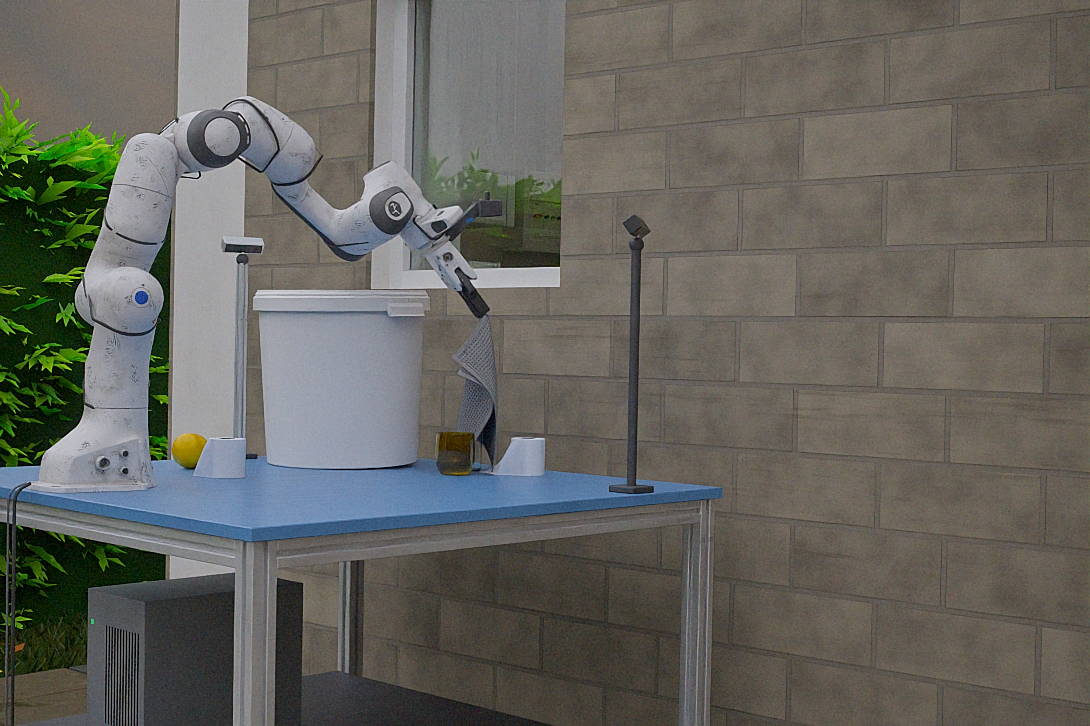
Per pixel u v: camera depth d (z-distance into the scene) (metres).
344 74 3.981
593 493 2.801
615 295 3.389
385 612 3.873
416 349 3.295
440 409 3.746
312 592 4.059
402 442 3.268
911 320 2.915
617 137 3.386
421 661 3.788
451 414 3.721
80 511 2.511
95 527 2.516
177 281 4.458
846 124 3.009
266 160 2.869
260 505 2.482
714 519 2.976
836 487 3.022
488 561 3.639
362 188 3.934
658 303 3.311
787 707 3.094
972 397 2.833
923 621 2.897
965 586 2.841
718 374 3.207
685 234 3.264
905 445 2.923
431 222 3.070
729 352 3.189
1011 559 2.782
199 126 2.722
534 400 3.545
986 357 2.815
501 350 3.613
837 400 3.021
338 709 3.305
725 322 3.196
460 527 2.492
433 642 3.760
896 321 2.936
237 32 4.277
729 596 3.188
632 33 3.359
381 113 3.952
